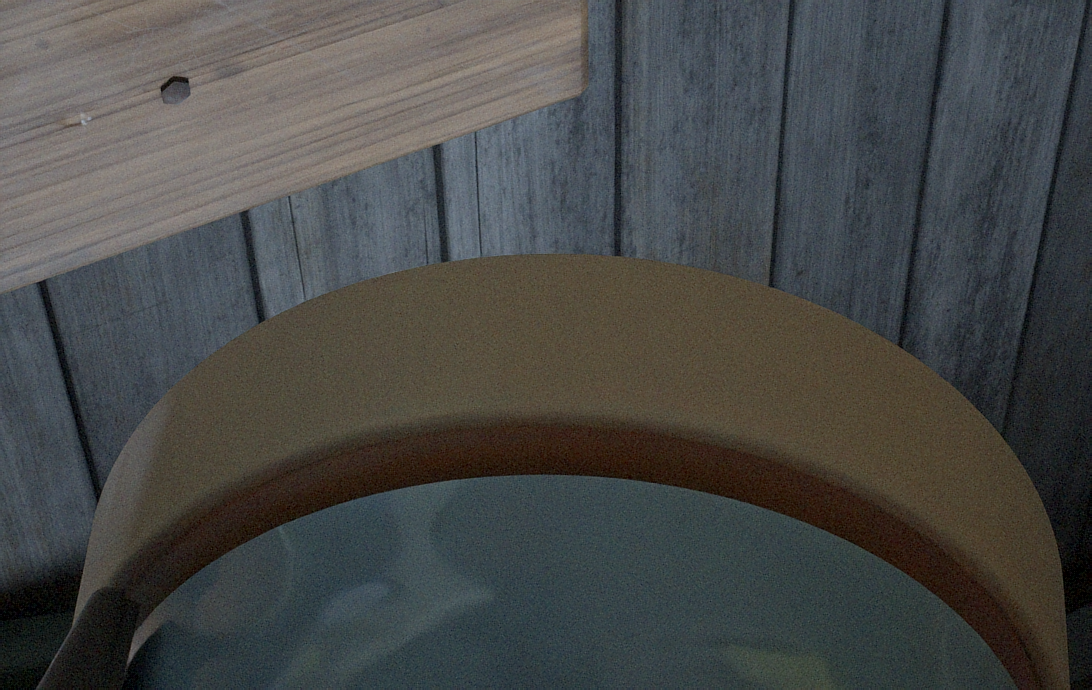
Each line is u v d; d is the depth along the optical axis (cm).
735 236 183.7
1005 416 225.4
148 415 16.7
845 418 15.4
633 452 15.1
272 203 156.0
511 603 13.9
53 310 152.7
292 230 158.6
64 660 14.4
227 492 15.1
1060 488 239.6
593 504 14.5
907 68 180.4
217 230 155.1
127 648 14.7
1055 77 191.0
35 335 153.2
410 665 13.7
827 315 16.1
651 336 15.3
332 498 15.3
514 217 169.2
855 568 14.8
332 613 14.1
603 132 167.9
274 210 156.5
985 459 16.4
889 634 14.6
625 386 15.0
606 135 168.2
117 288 154.0
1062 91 192.8
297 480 15.2
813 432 15.2
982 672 15.3
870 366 16.0
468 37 45.7
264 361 15.8
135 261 153.2
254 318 162.6
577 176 169.6
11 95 41.0
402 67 45.3
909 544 15.6
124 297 154.9
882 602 14.8
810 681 14.0
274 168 45.4
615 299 15.6
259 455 15.1
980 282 205.9
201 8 41.9
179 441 15.9
